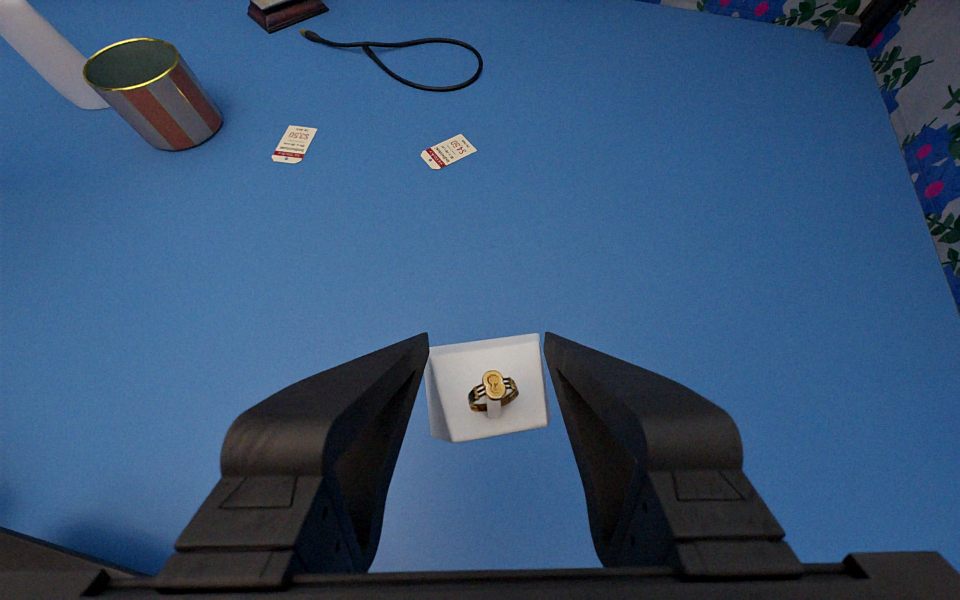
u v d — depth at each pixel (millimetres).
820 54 543
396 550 255
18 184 385
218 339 318
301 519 61
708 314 345
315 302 336
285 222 375
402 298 341
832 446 295
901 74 482
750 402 309
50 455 273
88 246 355
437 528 261
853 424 304
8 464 270
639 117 466
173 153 412
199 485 268
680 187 415
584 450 106
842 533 268
